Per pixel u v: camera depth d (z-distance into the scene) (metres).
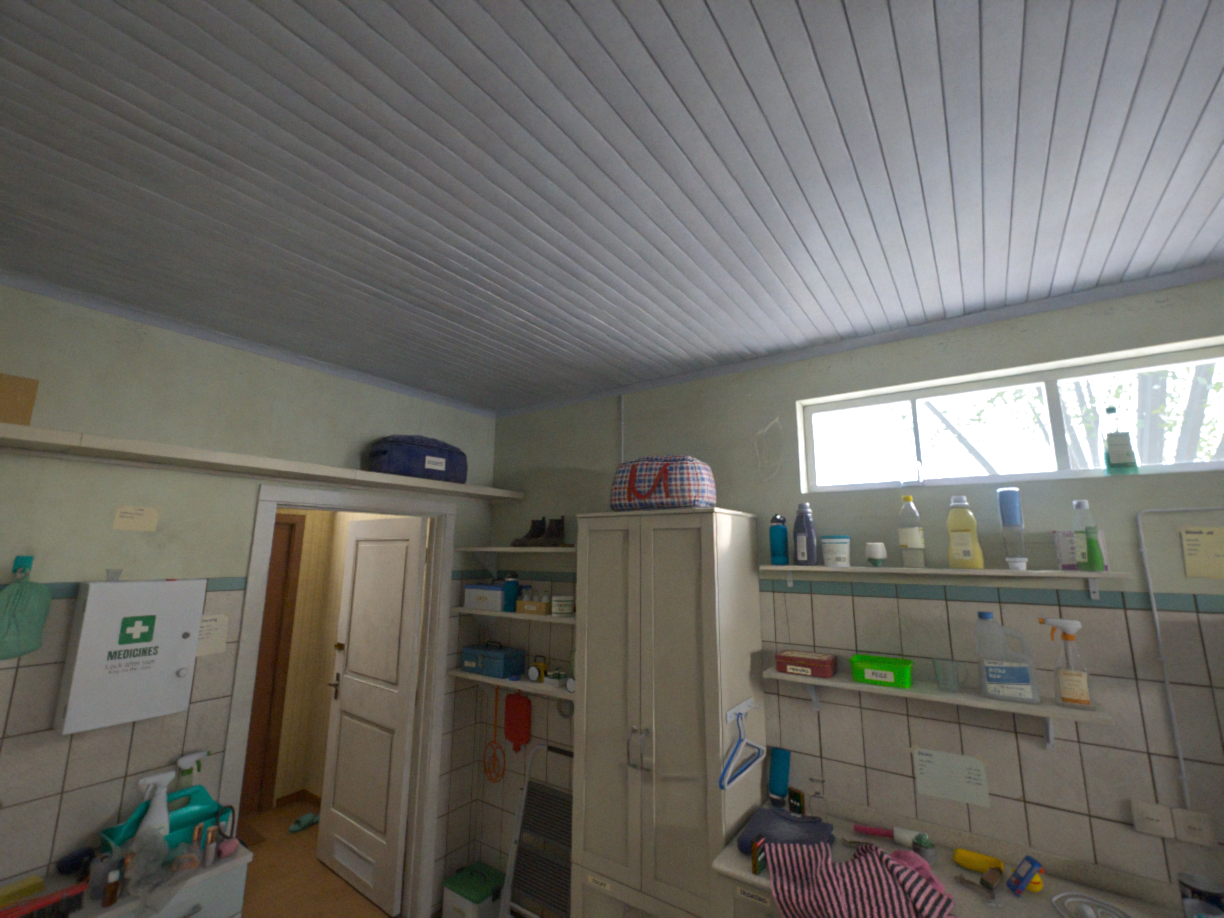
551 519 2.878
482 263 1.644
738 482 2.420
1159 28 0.897
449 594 2.993
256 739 3.828
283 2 0.863
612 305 1.918
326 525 4.361
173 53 0.953
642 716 2.018
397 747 2.878
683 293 1.825
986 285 1.757
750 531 2.268
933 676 1.886
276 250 1.578
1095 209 1.367
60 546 1.766
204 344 2.160
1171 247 1.535
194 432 2.102
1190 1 0.852
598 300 1.880
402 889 2.932
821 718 2.070
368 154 1.194
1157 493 1.633
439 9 0.875
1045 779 1.677
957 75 0.988
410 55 0.954
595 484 2.889
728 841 1.804
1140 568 1.629
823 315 1.987
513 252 1.582
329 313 1.998
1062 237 1.498
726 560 2.029
